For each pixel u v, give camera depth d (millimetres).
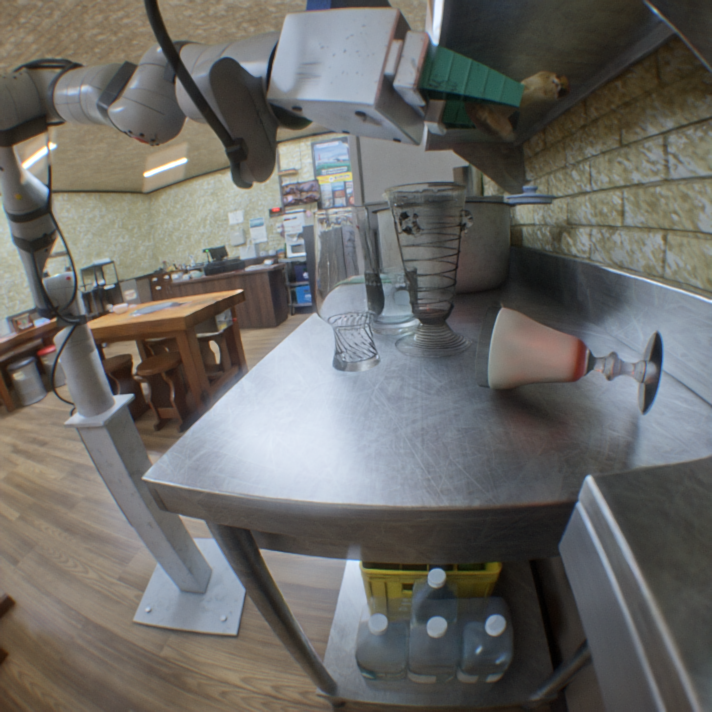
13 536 925
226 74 133
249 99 156
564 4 208
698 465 76
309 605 836
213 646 685
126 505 692
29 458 1526
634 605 50
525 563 743
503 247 729
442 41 300
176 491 220
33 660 481
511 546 283
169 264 5862
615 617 56
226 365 2404
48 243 405
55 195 3332
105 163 3121
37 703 374
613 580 63
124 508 696
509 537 188
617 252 445
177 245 5687
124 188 4538
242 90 148
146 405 2121
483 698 439
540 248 811
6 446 1642
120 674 540
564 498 173
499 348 271
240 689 572
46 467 1453
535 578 750
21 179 291
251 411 319
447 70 122
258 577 299
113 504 1228
